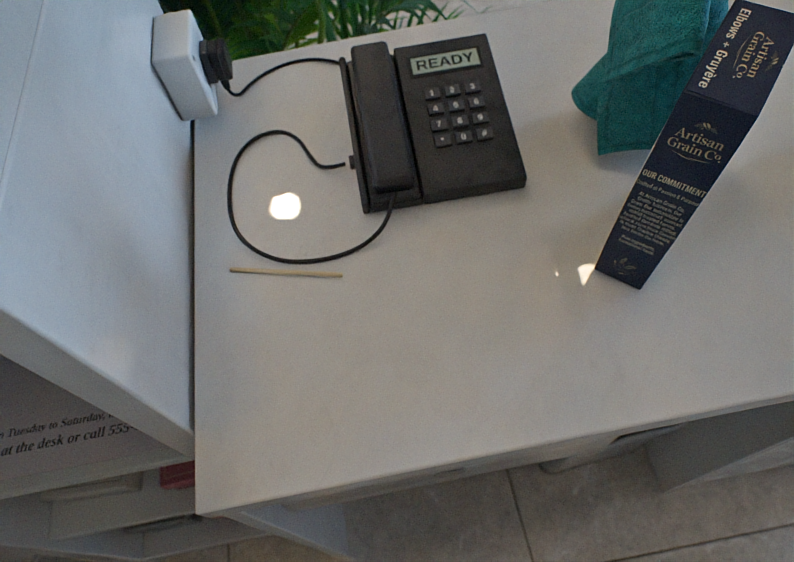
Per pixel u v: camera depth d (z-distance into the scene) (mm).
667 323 476
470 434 443
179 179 573
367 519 1124
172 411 440
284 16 803
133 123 477
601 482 1123
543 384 458
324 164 601
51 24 367
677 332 471
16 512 761
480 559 1072
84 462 577
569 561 1057
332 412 461
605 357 466
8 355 305
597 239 524
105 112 424
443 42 608
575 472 1136
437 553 1083
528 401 452
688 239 516
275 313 513
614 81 451
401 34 700
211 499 435
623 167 564
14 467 581
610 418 440
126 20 509
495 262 521
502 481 1139
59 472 577
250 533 1079
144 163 484
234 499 433
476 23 698
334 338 495
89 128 392
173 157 568
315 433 454
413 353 482
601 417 441
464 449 438
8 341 292
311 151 612
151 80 546
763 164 552
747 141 568
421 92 586
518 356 472
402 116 549
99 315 355
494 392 459
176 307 493
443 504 1127
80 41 405
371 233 550
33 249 298
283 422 461
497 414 449
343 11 924
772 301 478
